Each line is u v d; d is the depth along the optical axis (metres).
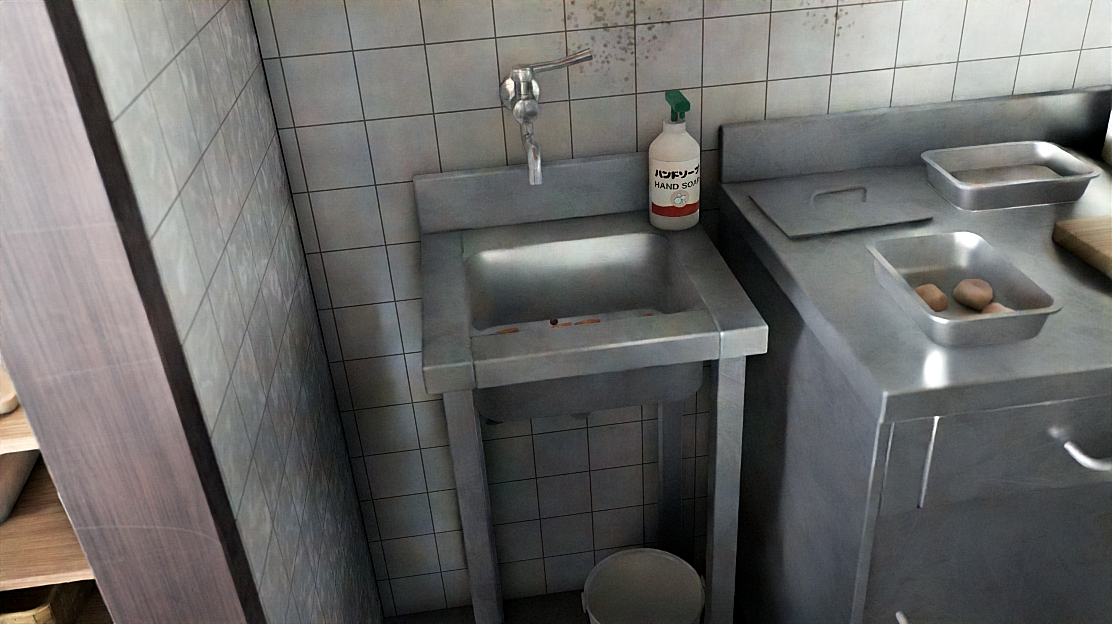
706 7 1.308
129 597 0.861
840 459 1.072
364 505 1.665
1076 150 1.454
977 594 1.116
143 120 0.762
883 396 0.926
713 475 1.256
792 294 1.158
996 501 1.036
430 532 1.716
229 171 1.022
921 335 1.011
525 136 1.258
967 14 1.363
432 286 1.250
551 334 1.120
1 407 1.033
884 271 1.085
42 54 0.621
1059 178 1.251
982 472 1.003
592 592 1.557
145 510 0.815
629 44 1.320
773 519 1.367
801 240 1.235
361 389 1.544
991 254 1.089
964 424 0.966
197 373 0.825
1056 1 1.371
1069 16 1.385
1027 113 1.430
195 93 0.924
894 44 1.371
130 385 0.753
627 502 1.743
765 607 1.468
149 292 0.729
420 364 1.535
